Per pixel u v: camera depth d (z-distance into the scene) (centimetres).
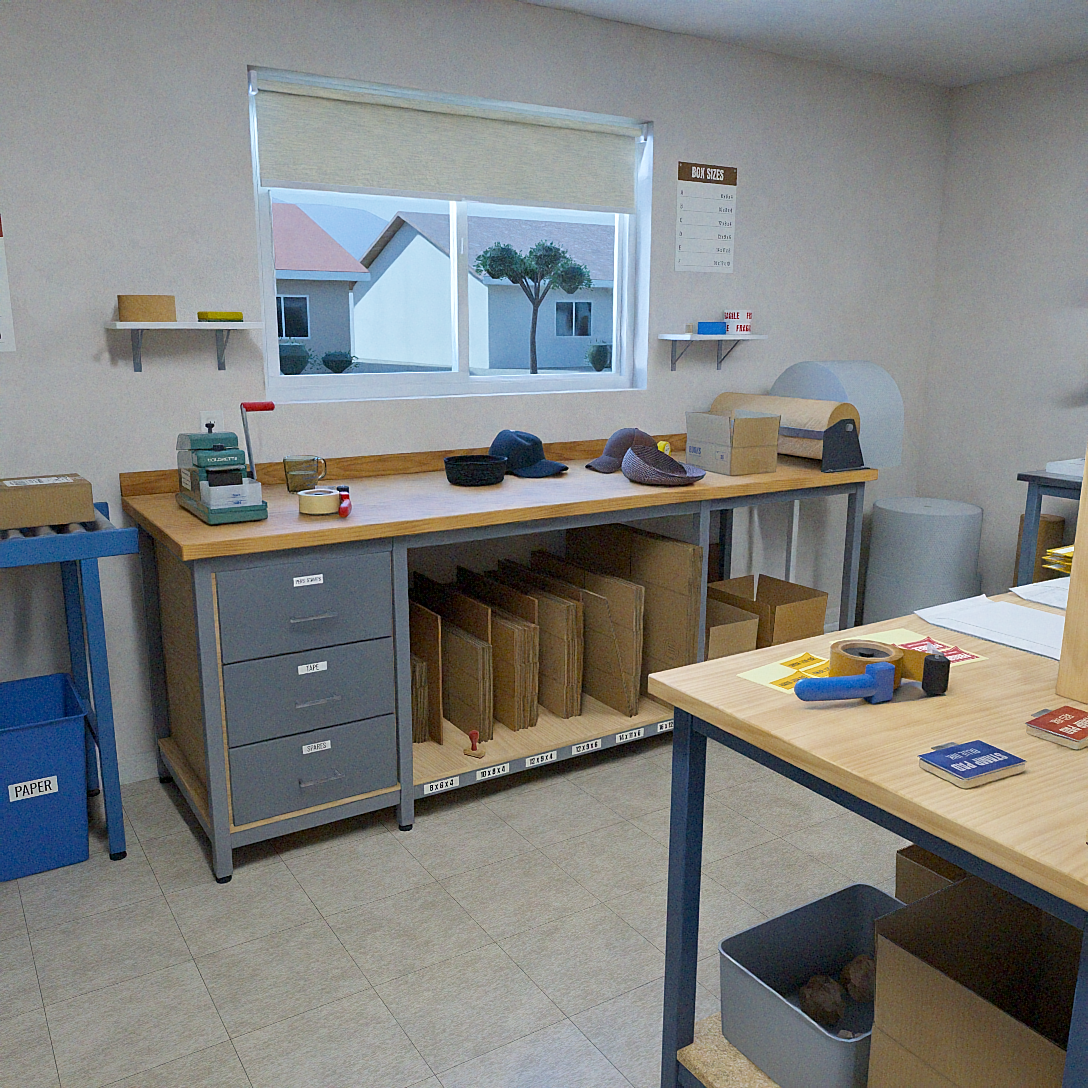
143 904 246.1
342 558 255.3
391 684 269.9
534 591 331.9
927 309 469.4
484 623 305.5
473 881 256.9
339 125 313.1
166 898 248.7
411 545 266.0
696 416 348.0
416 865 264.3
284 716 255.1
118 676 303.8
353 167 317.8
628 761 327.5
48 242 271.8
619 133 364.9
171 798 300.7
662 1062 173.3
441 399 343.9
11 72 259.9
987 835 109.3
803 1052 154.9
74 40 266.0
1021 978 159.8
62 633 292.9
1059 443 426.2
